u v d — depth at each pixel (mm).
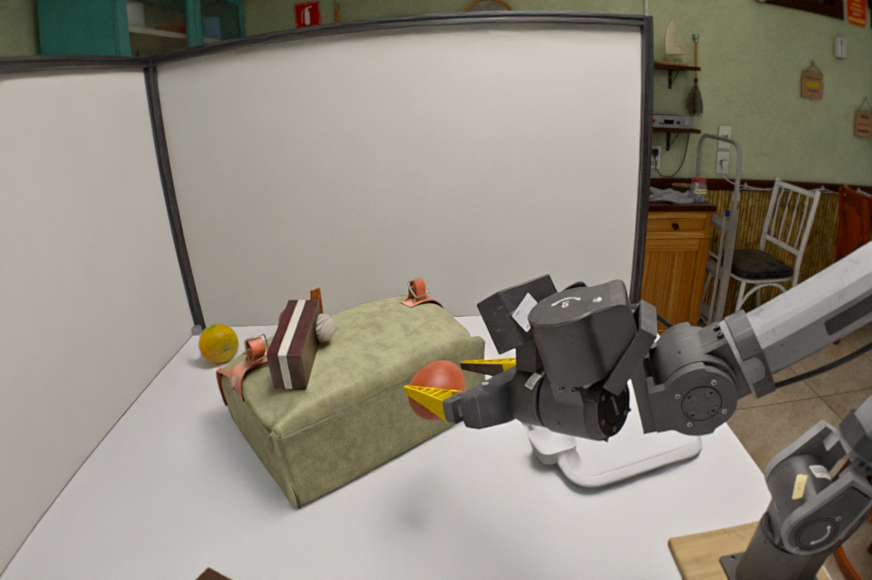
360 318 712
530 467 628
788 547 333
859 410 322
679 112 2295
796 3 1989
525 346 401
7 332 513
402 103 886
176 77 854
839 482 304
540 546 507
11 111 502
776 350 293
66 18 1133
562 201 959
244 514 566
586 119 893
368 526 549
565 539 512
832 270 290
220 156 922
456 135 910
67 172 637
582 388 349
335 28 814
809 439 364
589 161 926
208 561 494
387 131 907
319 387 576
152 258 893
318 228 985
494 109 889
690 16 2090
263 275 1026
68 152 636
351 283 1033
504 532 531
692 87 2239
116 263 774
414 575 482
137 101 819
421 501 584
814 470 348
